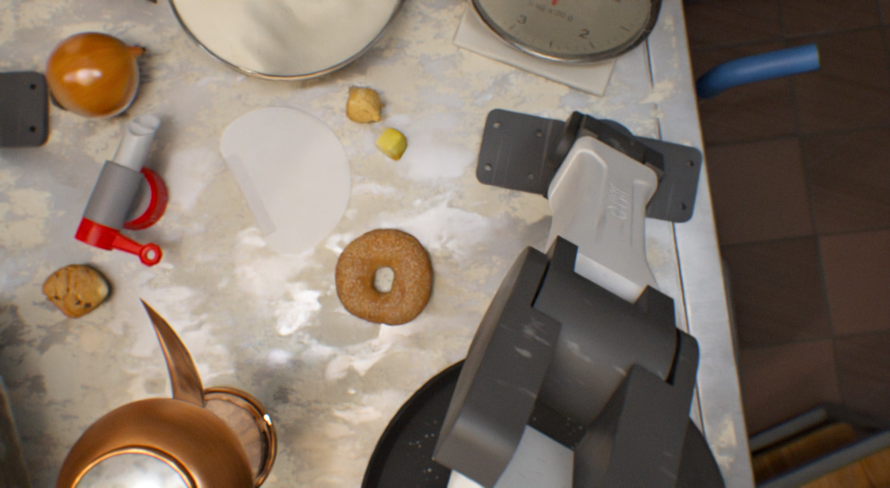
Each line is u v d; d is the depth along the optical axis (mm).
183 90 744
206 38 671
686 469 703
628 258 418
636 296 398
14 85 736
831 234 1613
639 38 652
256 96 742
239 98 742
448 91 739
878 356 1588
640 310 368
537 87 737
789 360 1591
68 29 751
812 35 1650
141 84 745
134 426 448
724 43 1652
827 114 1633
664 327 363
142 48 704
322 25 695
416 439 710
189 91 744
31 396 720
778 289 1604
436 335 719
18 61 750
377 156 734
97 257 732
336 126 738
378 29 696
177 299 727
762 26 1653
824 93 1638
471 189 730
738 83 827
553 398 358
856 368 1587
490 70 739
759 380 1589
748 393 1587
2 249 734
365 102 708
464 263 724
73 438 717
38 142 731
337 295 711
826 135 1630
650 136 731
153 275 729
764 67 808
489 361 319
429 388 706
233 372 719
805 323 1597
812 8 1654
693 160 717
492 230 726
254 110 738
